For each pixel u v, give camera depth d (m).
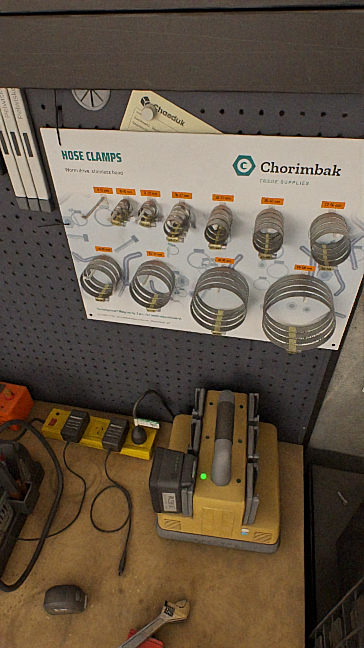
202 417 0.806
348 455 1.007
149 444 0.943
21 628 0.717
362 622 0.470
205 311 0.699
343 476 0.941
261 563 0.781
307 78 0.268
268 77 0.273
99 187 0.612
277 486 0.791
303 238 0.597
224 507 0.688
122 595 0.750
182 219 0.619
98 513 0.862
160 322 0.780
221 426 0.704
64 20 0.276
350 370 0.809
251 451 0.732
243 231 0.610
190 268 0.678
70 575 0.777
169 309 0.752
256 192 0.565
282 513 0.850
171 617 0.699
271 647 0.686
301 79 0.269
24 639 0.706
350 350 0.773
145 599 0.744
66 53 0.289
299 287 0.607
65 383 1.009
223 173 0.557
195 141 0.536
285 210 0.574
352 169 0.517
